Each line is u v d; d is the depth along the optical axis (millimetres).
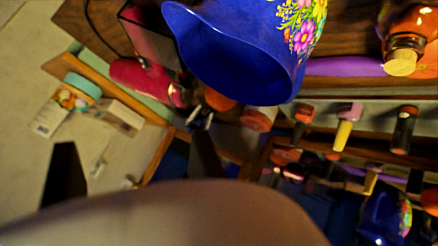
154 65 457
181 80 410
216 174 58
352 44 268
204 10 152
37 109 1003
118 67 538
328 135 488
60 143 58
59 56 687
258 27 153
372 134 412
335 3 235
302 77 262
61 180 50
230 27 149
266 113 452
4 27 911
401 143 288
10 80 937
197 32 201
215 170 59
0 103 924
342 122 335
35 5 965
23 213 1006
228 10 158
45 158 1038
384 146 440
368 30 244
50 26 1005
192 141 71
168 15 157
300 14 162
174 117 951
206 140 67
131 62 530
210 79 233
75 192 56
